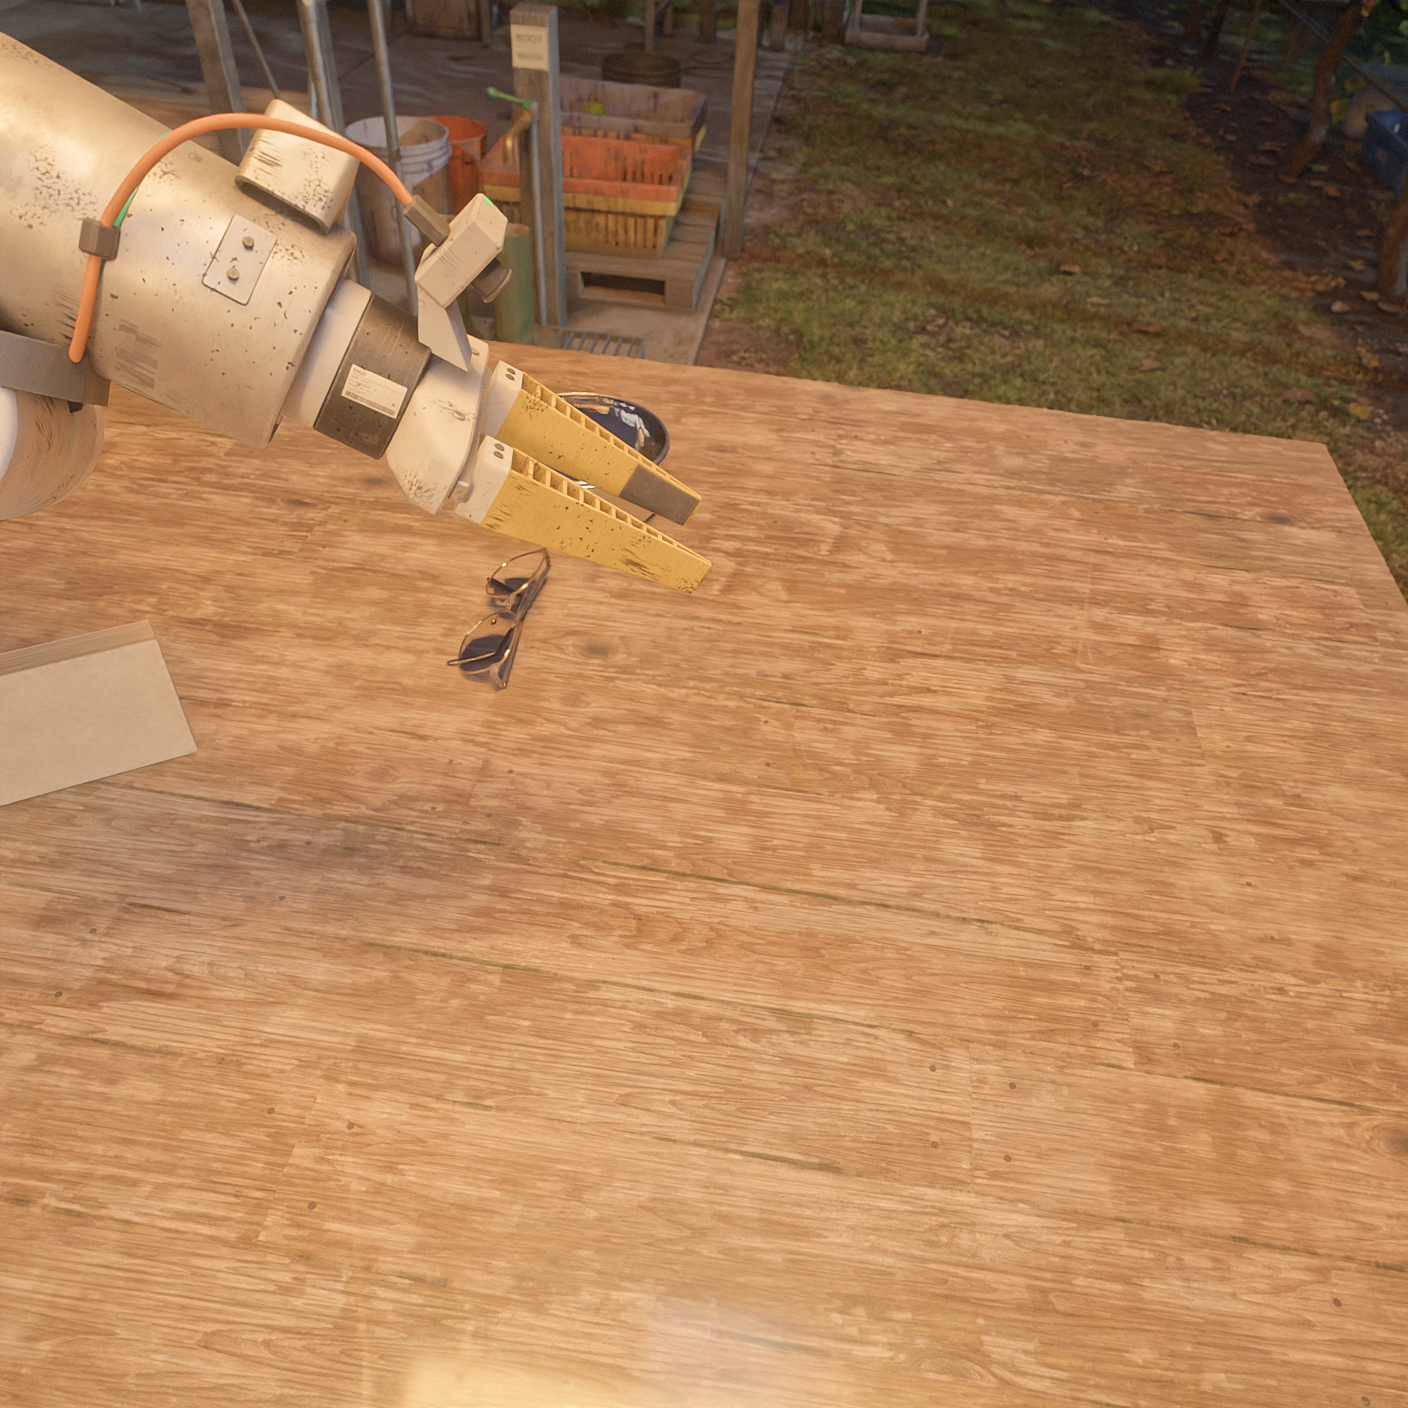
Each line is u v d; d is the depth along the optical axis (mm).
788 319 3346
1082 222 4104
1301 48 6054
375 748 774
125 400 1100
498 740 786
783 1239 547
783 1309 524
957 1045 631
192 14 2029
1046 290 3618
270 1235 535
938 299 3521
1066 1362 514
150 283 393
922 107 5087
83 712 697
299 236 415
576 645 867
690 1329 515
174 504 975
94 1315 506
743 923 684
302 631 861
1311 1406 506
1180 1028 647
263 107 2484
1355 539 1041
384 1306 515
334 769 758
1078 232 4029
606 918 681
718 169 3984
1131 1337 524
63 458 489
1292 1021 655
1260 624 936
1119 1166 584
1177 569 988
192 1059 599
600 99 3809
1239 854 747
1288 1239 561
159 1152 561
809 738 806
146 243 389
